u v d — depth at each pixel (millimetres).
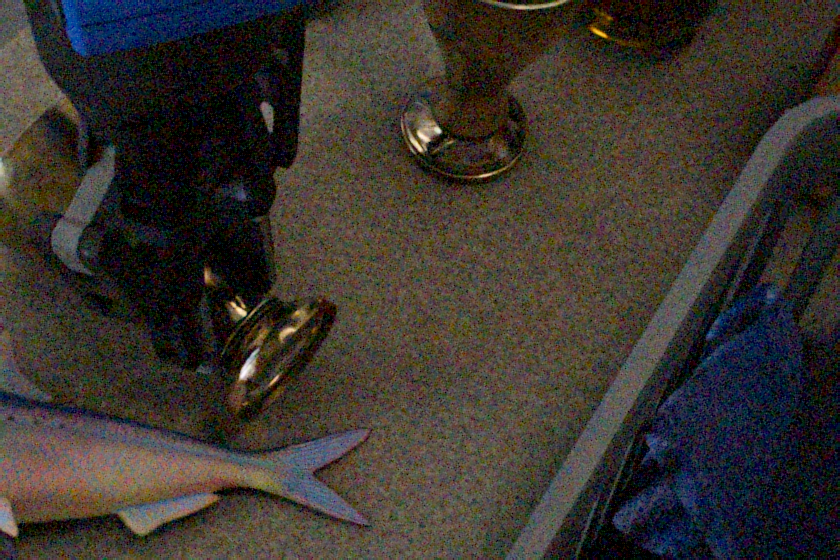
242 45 426
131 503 509
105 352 551
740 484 491
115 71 417
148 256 495
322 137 613
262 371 549
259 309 519
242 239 534
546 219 606
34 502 496
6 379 525
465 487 542
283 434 543
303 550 522
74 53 417
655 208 616
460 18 519
